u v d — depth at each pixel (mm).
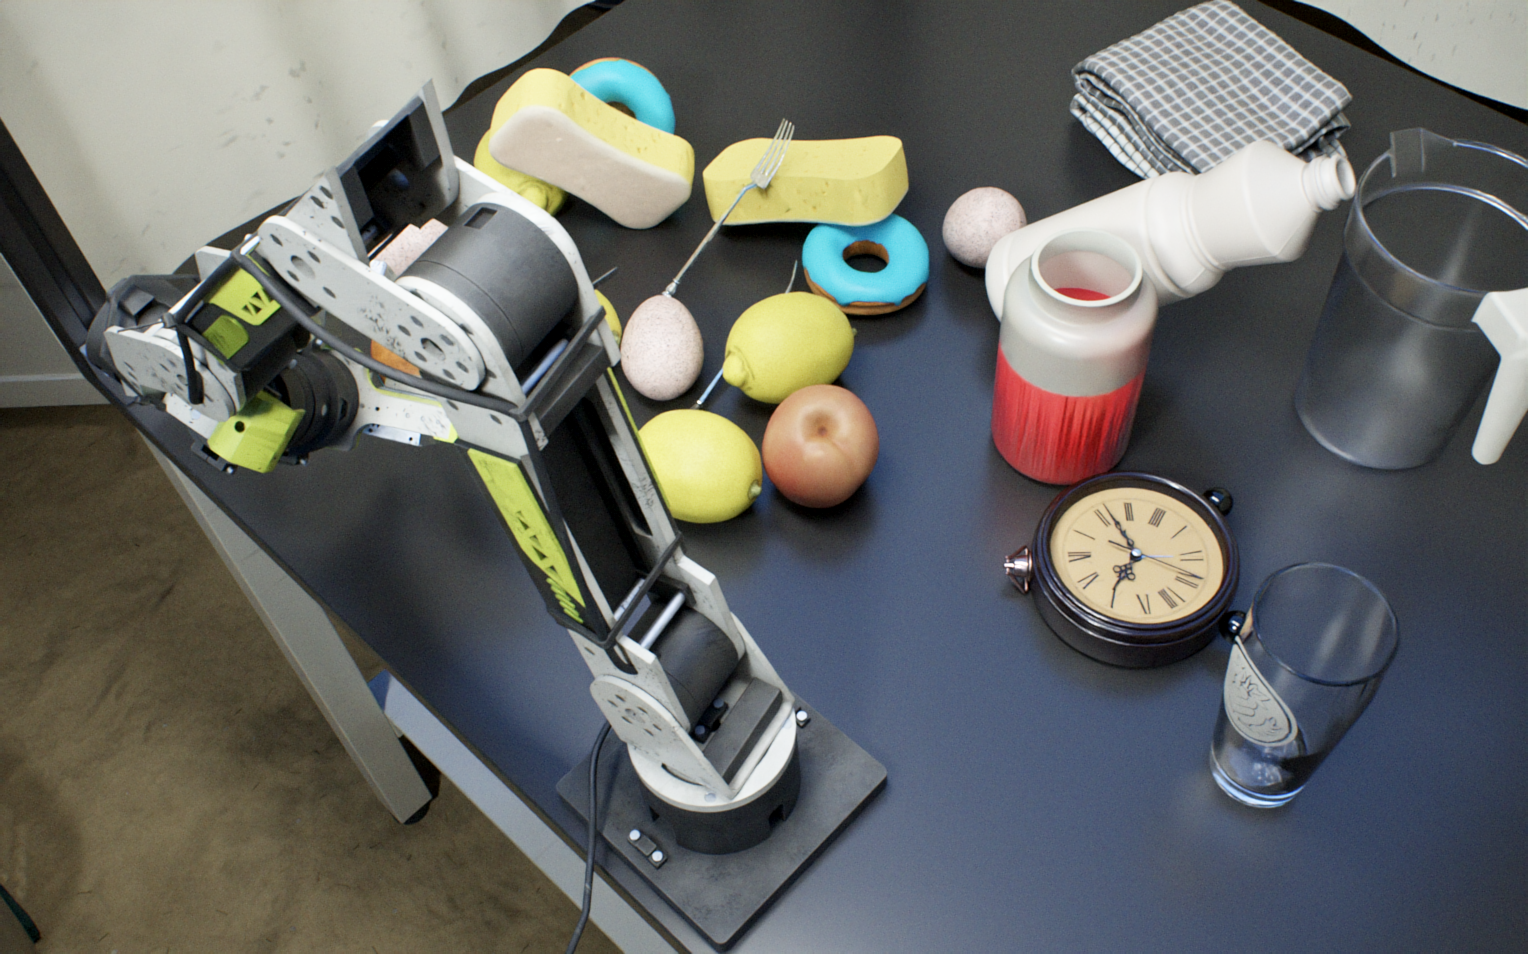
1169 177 958
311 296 597
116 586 1988
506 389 576
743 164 1129
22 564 2016
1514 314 826
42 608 1972
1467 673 909
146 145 1084
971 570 967
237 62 1092
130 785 1816
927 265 1095
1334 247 1127
